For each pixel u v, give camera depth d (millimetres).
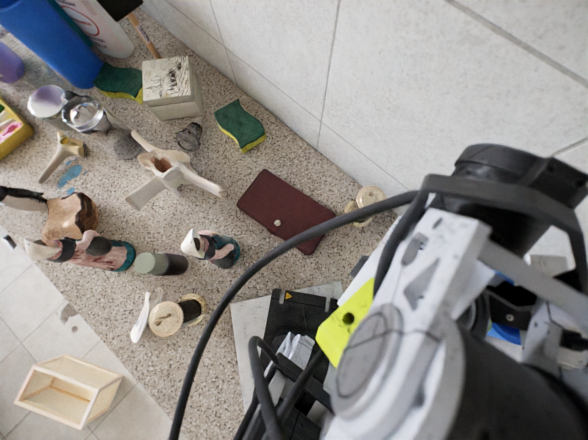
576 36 159
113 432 1210
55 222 454
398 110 304
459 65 218
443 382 63
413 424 62
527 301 137
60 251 353
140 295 481
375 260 161
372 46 263
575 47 163
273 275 488
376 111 332
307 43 325
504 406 63
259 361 154
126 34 617
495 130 240
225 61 532
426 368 68
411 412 65
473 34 195
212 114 567
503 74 201
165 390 446
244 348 446
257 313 459
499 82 207
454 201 141
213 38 492
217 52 526
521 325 189
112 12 466
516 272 93
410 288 95
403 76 264
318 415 259
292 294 456
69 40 499
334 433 95
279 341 379
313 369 178
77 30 567
